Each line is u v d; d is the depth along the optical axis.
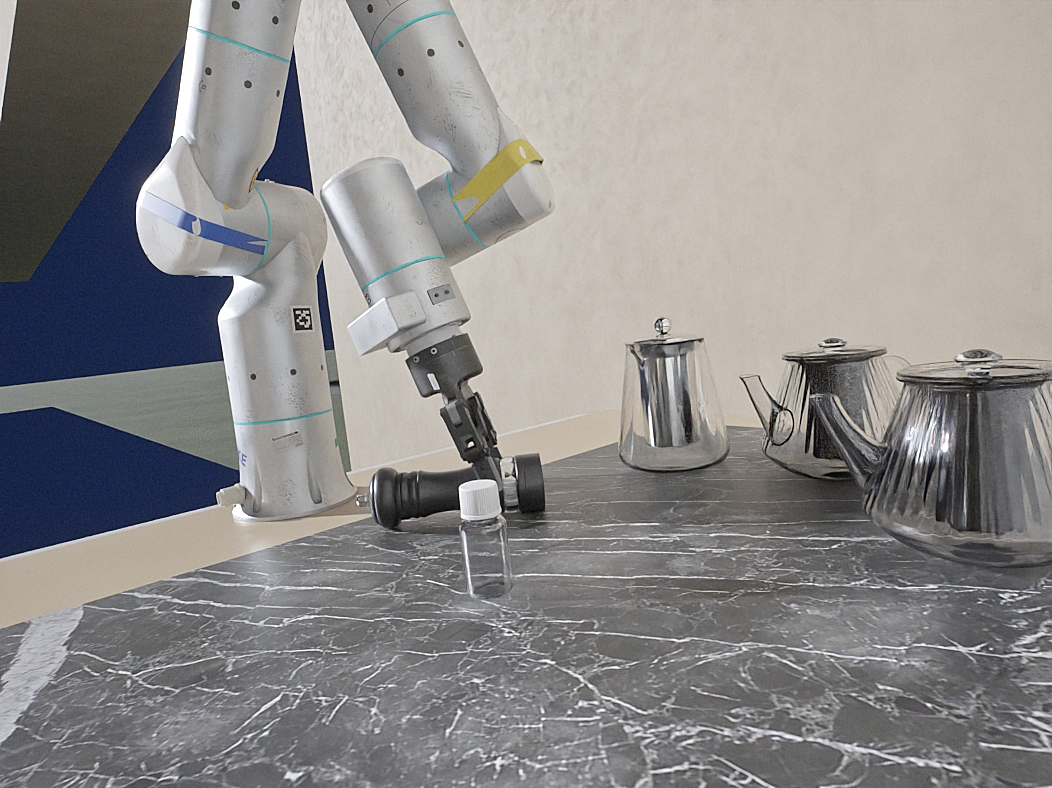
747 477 0.766
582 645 0.422
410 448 2.956
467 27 2.232
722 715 0.336
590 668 0.393
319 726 0.364
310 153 3.272
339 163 3.060
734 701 0.347
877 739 0.306
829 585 0.469
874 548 0.525
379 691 0.393
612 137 1.837
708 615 0.444
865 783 0.280
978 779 0.275
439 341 0.688
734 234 1.600
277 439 0.813
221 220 0.735
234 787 0.320
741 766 0.298
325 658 0.440
